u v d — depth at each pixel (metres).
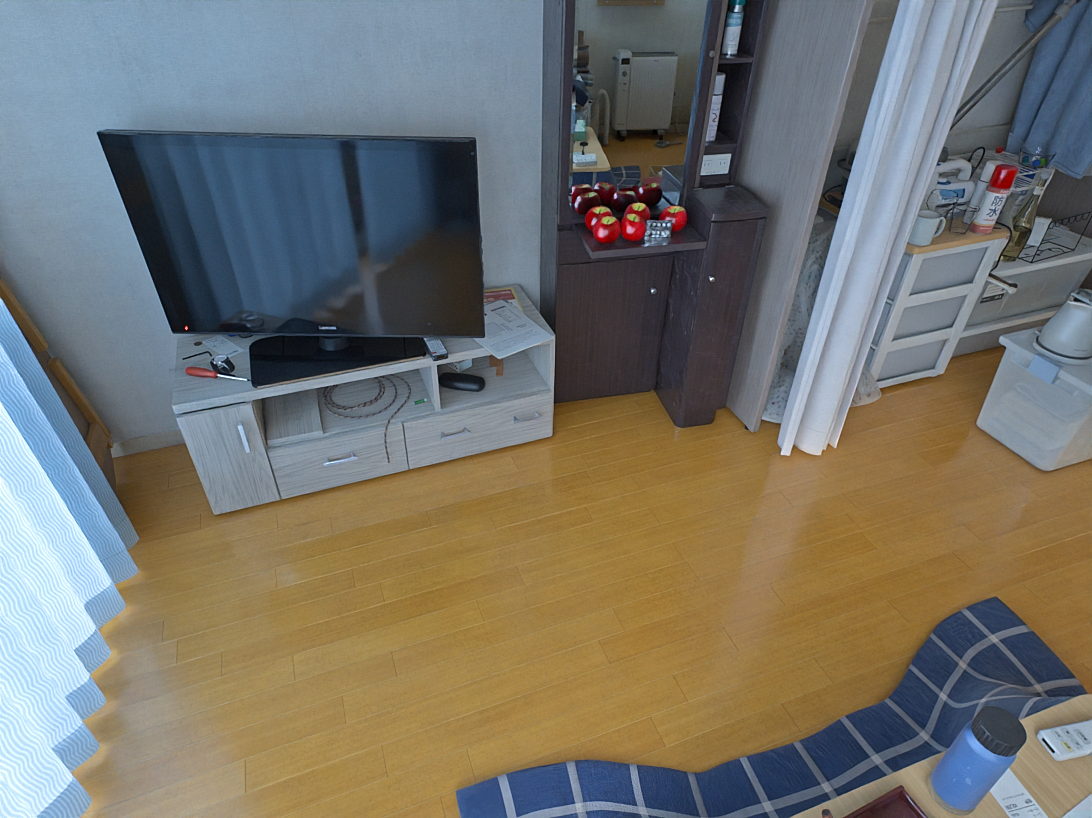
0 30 1.640
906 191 1.848
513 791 1.462
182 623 1.823
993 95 2.782
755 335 2.316
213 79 1.830
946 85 1.735
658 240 2.026
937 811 1.108
